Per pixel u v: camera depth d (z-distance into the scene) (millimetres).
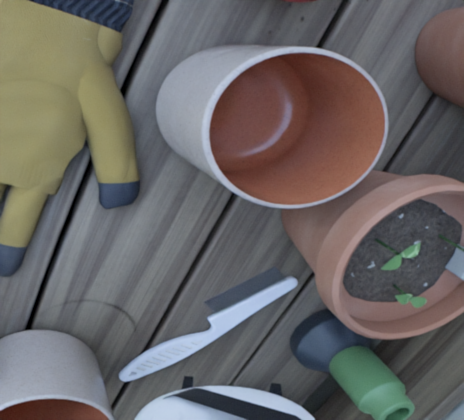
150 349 352
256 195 200
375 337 246
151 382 382
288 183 216
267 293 322
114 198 249
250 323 349
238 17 184
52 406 366
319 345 341
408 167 261
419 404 339
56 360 291
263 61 202
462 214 210
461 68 171
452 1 173
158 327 346
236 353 371
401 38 193
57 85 191
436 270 238
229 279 316
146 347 360
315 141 218
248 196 189
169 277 308
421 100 225
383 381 299
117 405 398
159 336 347
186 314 334
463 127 239
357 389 310
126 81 216
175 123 191
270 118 230
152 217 272
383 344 378
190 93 171
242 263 307
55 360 291
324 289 225
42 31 170
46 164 224
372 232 214
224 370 384
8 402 265
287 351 378
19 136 209
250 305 328
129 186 242
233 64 149
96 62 187
